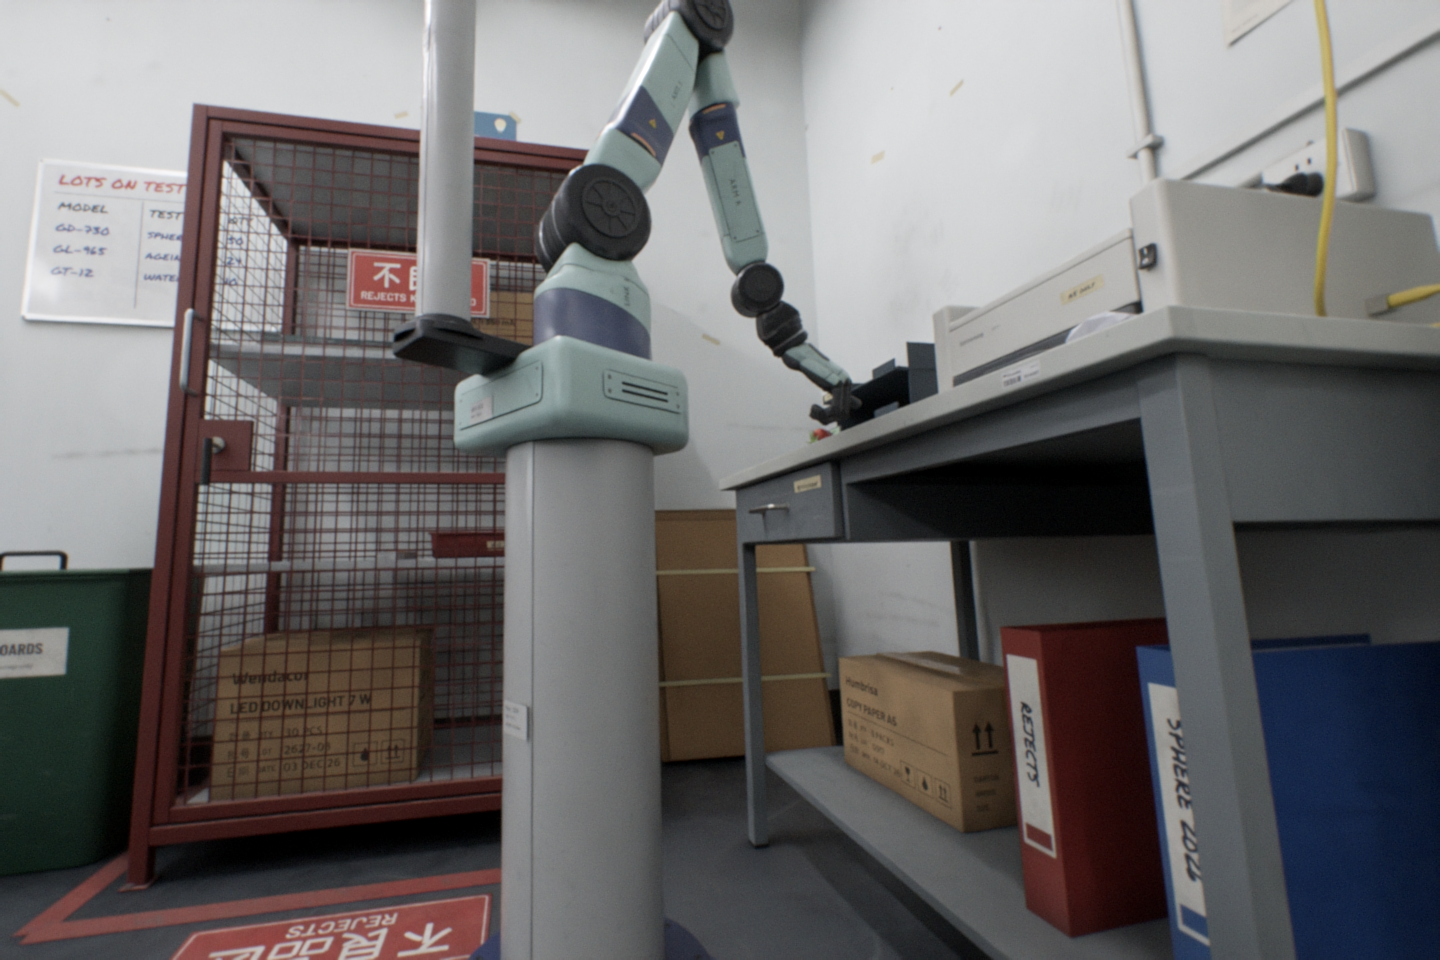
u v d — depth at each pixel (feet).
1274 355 1.407
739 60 7.261
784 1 7.510
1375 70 2.397
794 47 7.449
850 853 3.724
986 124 4.445
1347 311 1.821
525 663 1.933
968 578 4.370
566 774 1.840
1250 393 1.425
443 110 1.918
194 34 5.994
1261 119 2.745
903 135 5.422
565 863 1.807
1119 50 3.451
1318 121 2.582
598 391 1.868
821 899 3.239
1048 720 2.124
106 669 3.874
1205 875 1.294
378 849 3.900
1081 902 2.059
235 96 5.996
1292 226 1.821
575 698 1.869
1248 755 1.256
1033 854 2.176
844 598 6.376
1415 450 1.513
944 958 2.754
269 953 2.879
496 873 3.567
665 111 2.510
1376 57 2.375
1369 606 2.418
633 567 2.003
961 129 4.700
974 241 4.558
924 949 2.818
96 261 5.505
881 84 5.763
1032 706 2.186
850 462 2.736
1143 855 2.144
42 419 5.295
